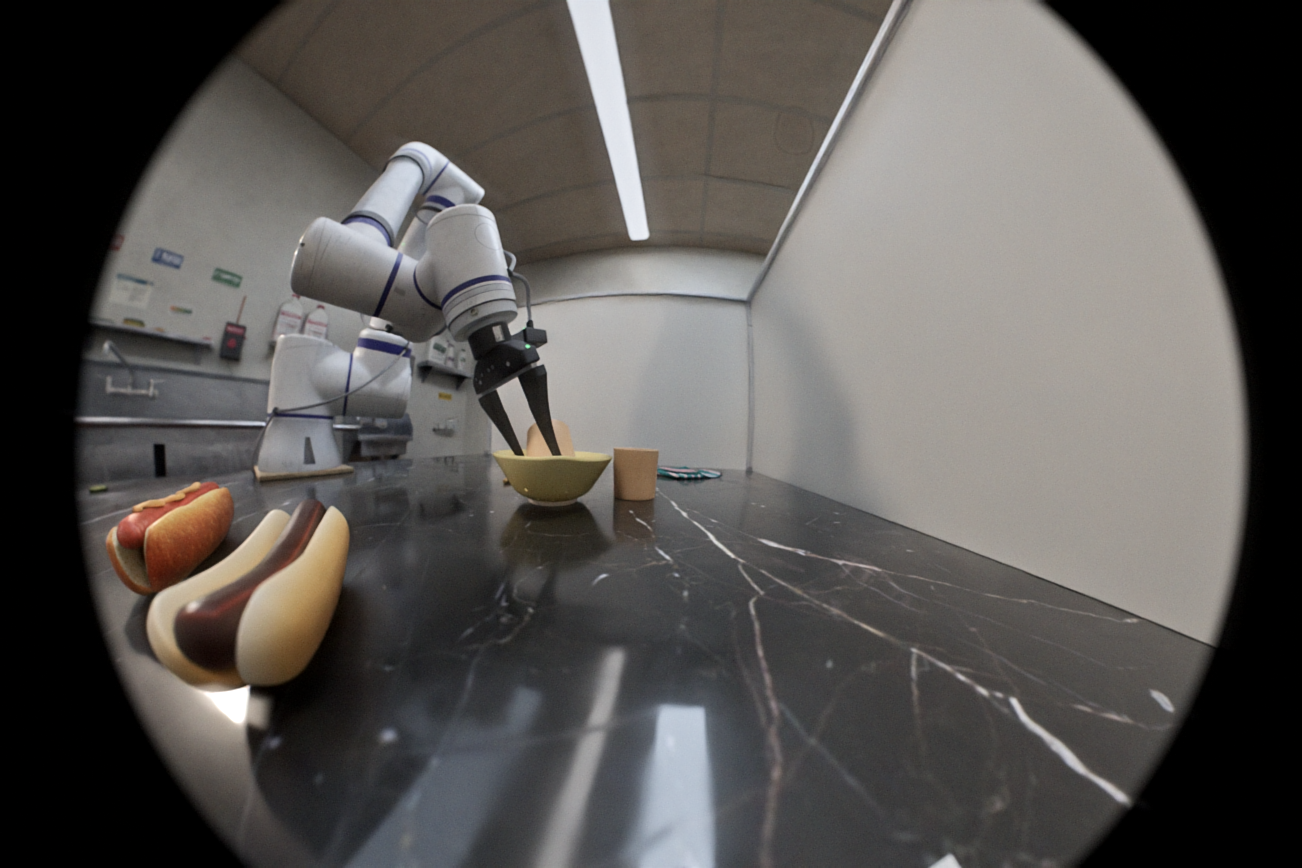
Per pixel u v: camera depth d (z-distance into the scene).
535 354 0.244
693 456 1.036
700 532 0.264
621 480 0.401
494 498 0.315
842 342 0.385
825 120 0.415
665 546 0.222
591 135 0.698
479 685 0.051
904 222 0.154
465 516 0.222
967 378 0.135
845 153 0.185
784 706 0.053
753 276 1.838
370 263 0.109
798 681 0.064
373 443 0.869
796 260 0.508
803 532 0.253
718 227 1.557
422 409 1.497
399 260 0.143
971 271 0.093
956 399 0.153
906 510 0.230
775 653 0.084
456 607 0.088
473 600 0.099
